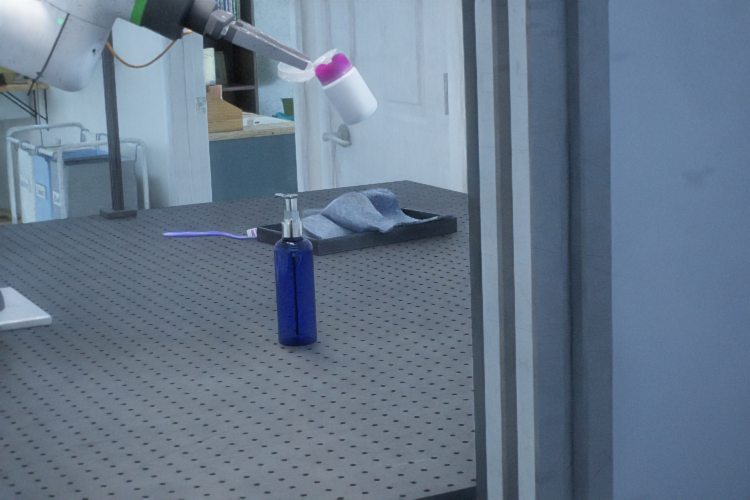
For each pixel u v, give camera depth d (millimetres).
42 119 6842
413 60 3577
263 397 1648
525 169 581
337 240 2472
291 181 5570
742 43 687
